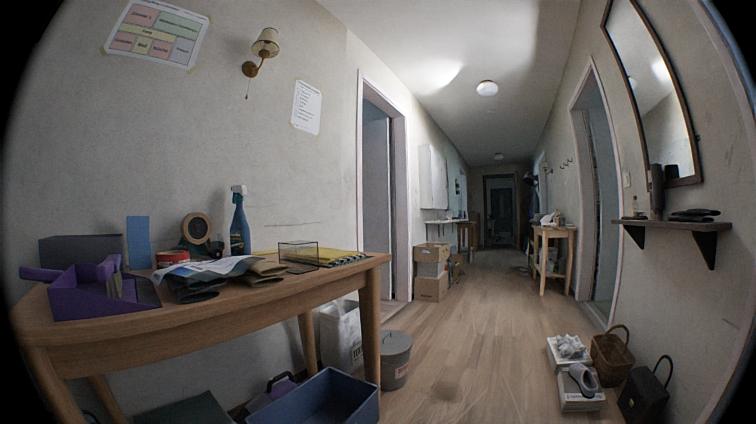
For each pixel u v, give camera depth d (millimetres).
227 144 769
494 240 7812
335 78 1347
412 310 2097
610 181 1573
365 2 1168
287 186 1057
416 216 2543
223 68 696
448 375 1082
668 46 238
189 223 572
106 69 260
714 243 199
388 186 2395
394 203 2415
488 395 862
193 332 295
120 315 165
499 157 4953
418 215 2598
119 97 345
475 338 1467
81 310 104
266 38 705
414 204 2497
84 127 247
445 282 2503
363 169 2535
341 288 685
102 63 235
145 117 455
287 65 998
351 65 1495
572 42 1197
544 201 4177
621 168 956
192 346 286
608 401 512
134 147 437
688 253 355
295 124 1085
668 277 476
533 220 3306
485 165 6329
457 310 2024
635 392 368
